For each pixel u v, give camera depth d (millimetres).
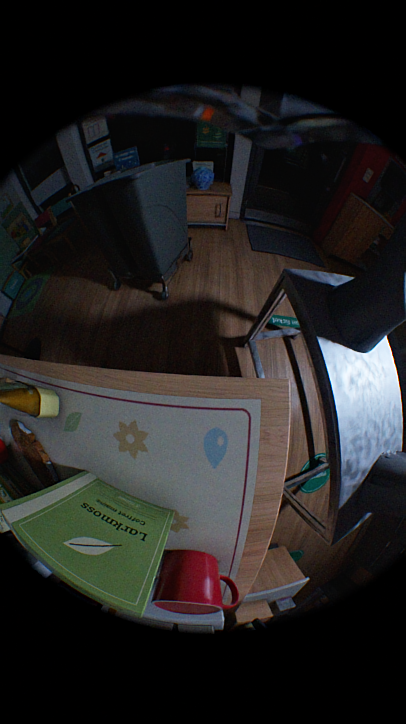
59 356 942
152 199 437
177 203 605
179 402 165
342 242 1081
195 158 733
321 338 339
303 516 371
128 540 59
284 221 1413
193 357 985
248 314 1084
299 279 389
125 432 152
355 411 290
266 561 400
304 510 402
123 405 160
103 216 472
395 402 296
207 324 1050
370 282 223
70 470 127
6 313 998
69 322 1028
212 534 117
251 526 122
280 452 152
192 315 1065
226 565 93
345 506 208
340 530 175
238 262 1231
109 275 1167
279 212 1300
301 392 948
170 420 159
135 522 86
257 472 146
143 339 1006
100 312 1056
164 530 88
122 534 63
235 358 994
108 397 161
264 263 1248
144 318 1048
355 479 235
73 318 1039
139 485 134
